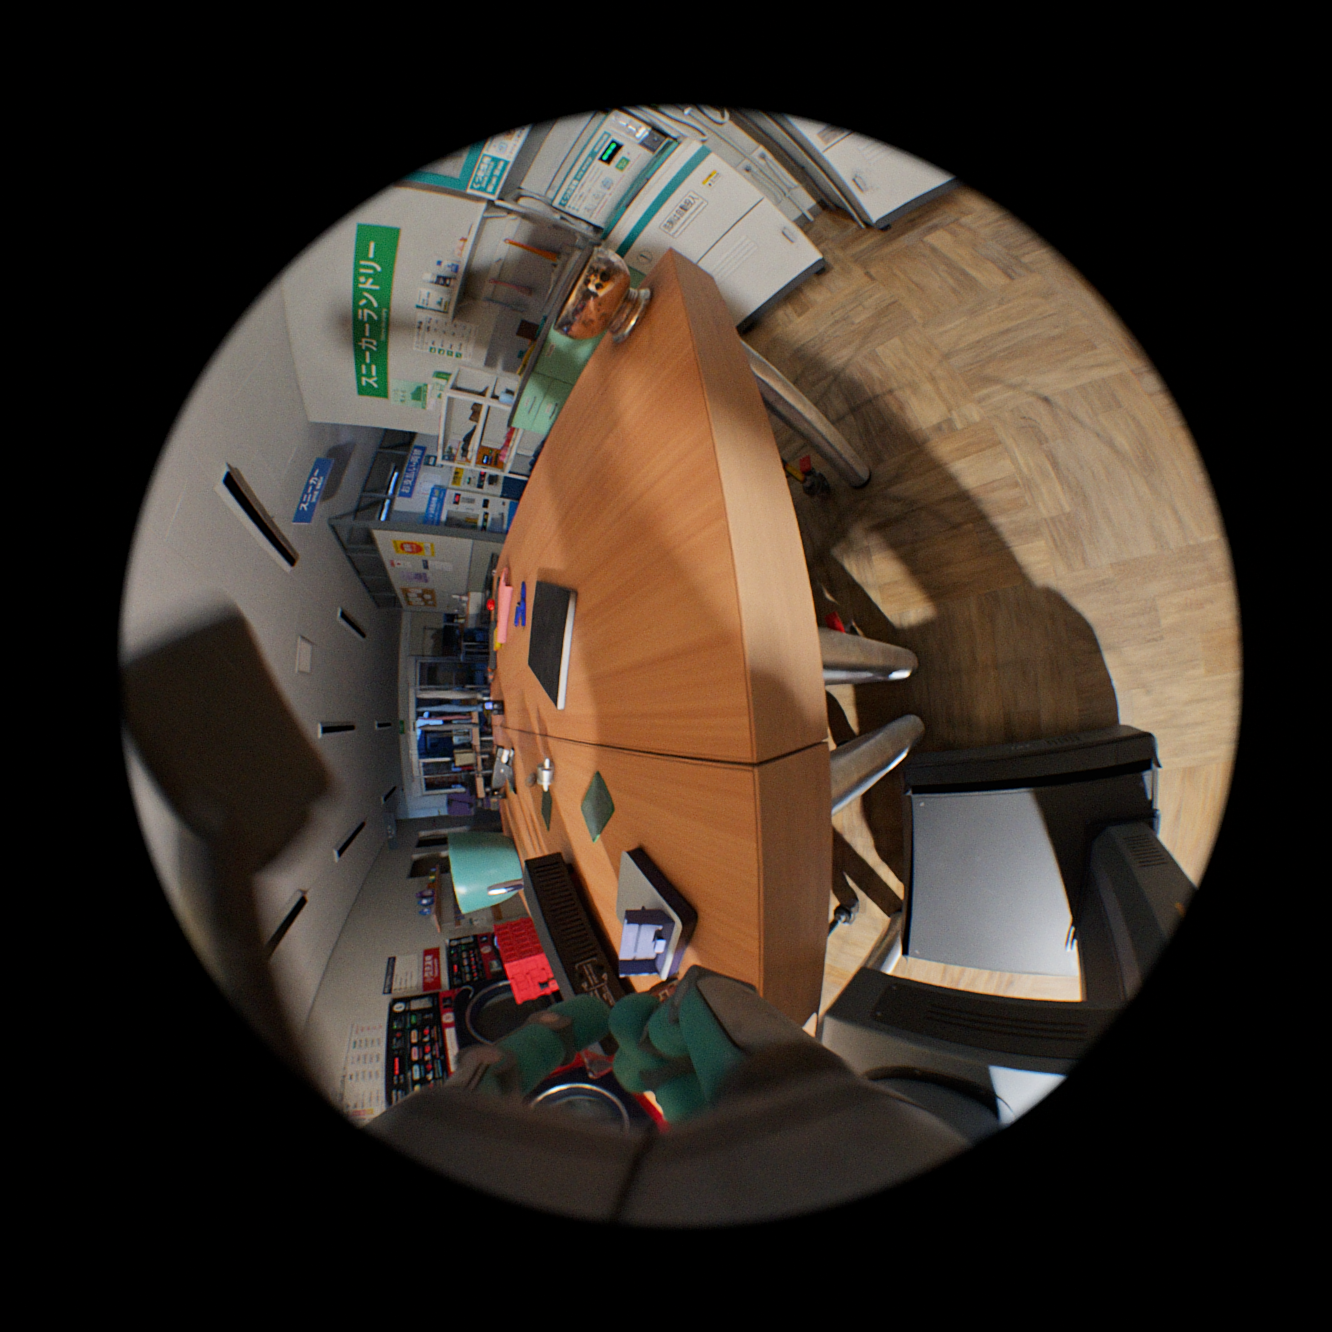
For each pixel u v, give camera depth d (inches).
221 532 25.68
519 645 29.39
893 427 27.14
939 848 17.46
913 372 23.51
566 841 18.41
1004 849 13.70
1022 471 17.41
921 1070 3.87
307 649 76.17
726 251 25.84
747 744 7.18
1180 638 7.31
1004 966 10.98
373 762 156.54
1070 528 14.84
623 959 8.99
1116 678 12.46
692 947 8.51
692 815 8.67
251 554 38.39
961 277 13.99
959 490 22.84
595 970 12.22
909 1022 5.40
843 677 15.82
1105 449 10.18
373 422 59.14
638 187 14.70
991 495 20.37
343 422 53.31
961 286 14.63
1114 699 12.55
